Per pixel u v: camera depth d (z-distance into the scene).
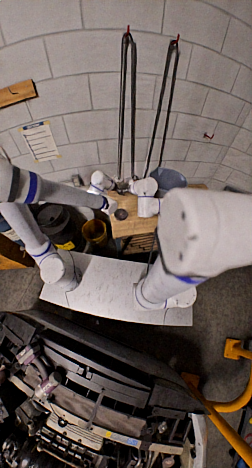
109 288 0.829
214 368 0.849
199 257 0.109
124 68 0.424
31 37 0.219
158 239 0.207
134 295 0.570
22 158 0.729
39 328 0.604
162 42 0.318
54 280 0.588
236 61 0.344
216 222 0.104
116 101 0.571
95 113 0.613
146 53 0.365
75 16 0.195
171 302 0.556
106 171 1.011
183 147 0.897
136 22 0.242
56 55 0.316
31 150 0.702
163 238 0.184
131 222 0.958
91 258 0.950
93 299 0.783
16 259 1.178
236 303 1.228
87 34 0.268
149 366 0.589
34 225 0.537
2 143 0.590
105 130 0.718
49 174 0.911
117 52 0.354
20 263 1.234
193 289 0.571
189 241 0.109
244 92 0.491
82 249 1.613
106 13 0.202
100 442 0.273
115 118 0.660
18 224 0.450
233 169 1.047
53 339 0.580
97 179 0.724
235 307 1.202
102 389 0.406
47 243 0.663
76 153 0.818
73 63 0.365
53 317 0.817
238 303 1.225
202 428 0.245
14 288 1.308
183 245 0.120
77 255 0.960
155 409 0.347
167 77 0.472
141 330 1.140
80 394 0.391
